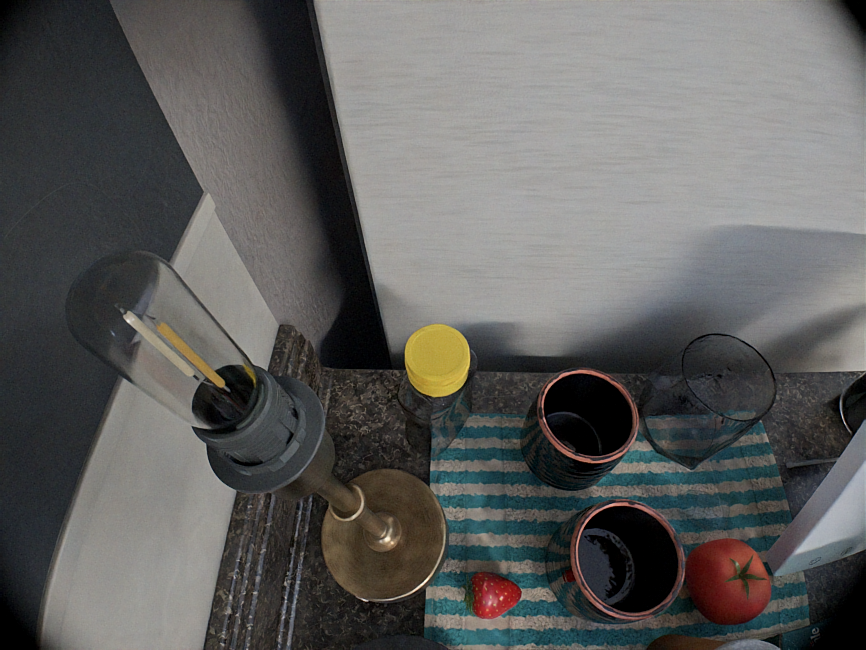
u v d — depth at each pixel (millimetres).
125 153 197
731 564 287
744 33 203
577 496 371
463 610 326
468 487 381
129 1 188
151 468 217
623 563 328
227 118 293
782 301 383
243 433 127
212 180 278
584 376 349
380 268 372
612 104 244
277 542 331
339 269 604
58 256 160
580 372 343
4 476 133
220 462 149
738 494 361
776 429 396
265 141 357
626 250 341
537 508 368
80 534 162
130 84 196
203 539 264
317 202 502
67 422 164
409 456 403
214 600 268
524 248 345
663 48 215
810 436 389
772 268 348
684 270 356
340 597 339
